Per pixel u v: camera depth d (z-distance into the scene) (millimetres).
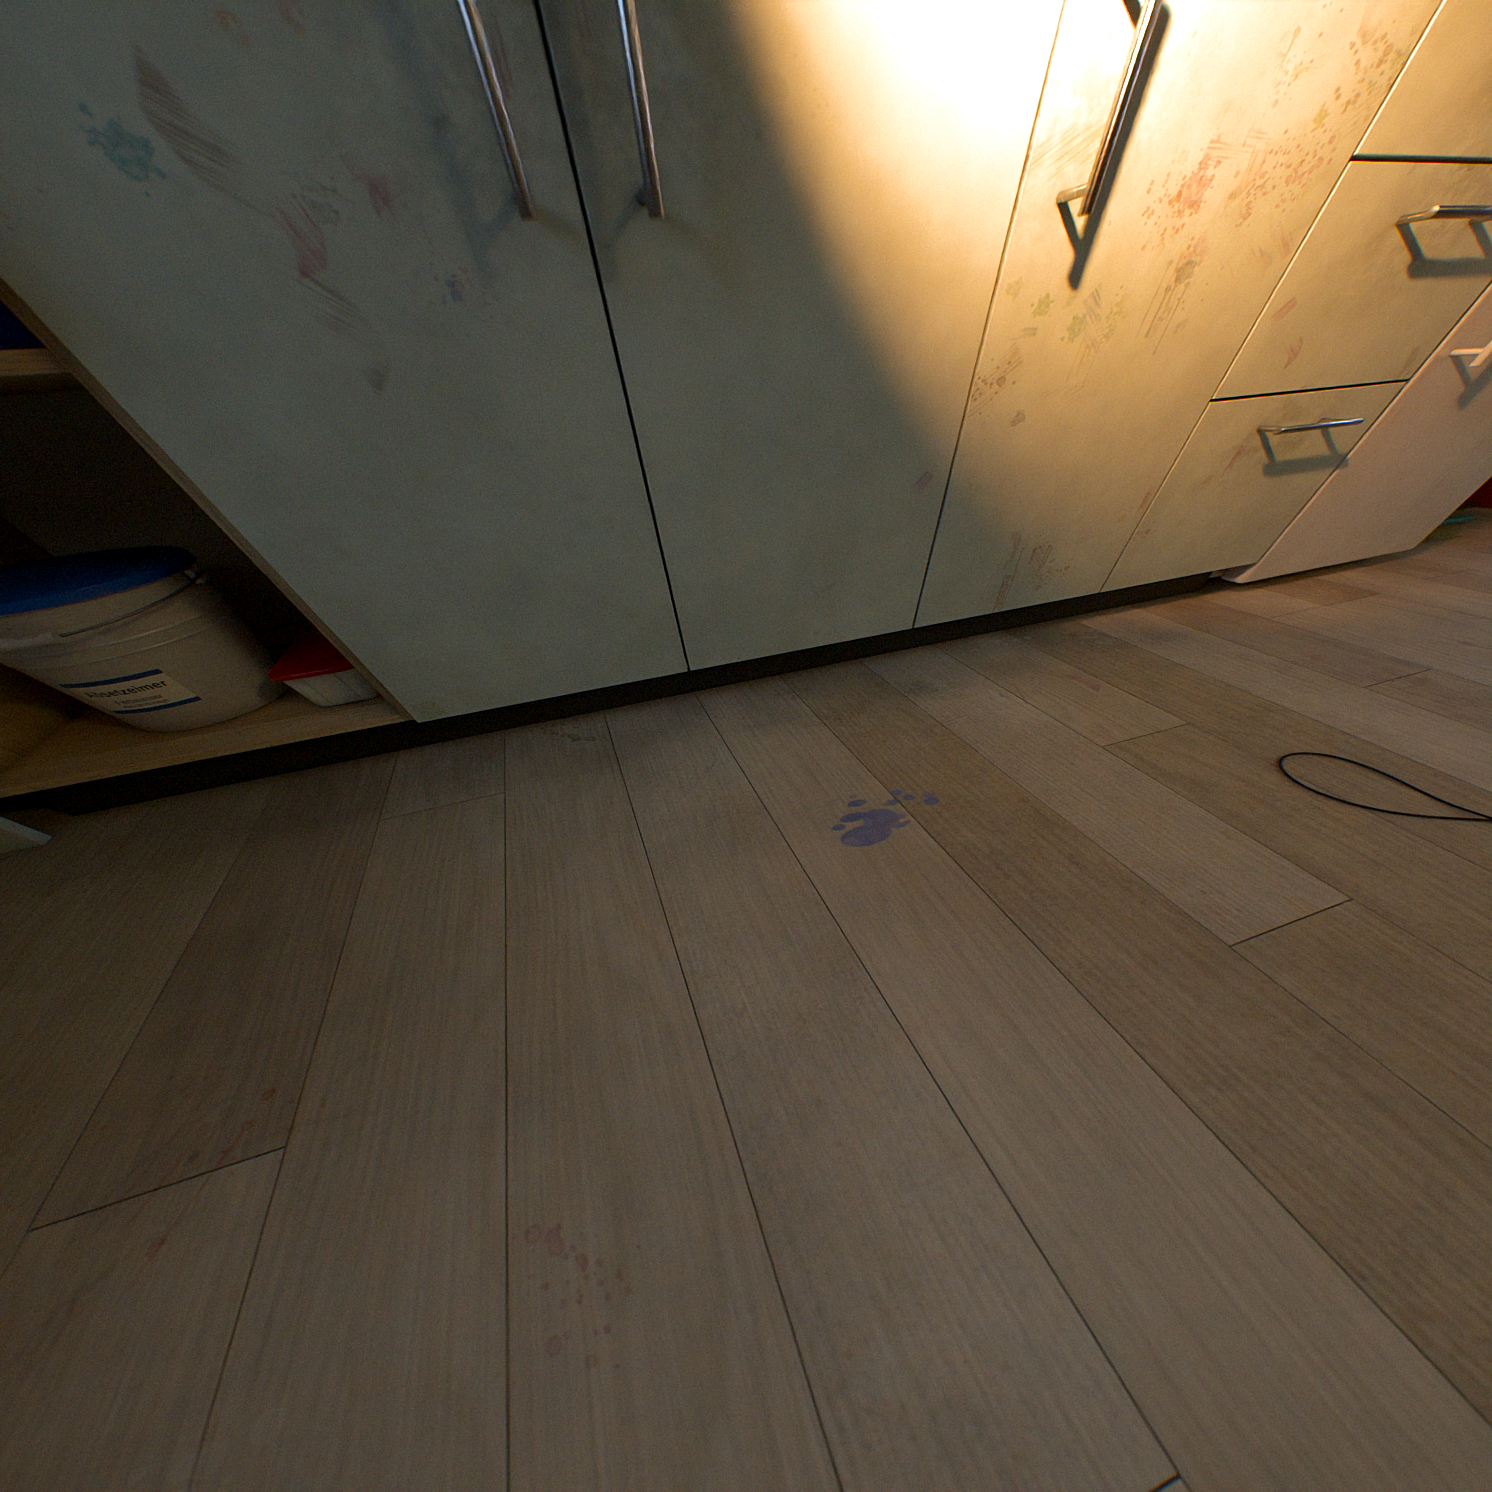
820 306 478
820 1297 310
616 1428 275
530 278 407
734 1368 289
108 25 282
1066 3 381
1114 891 527
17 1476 274
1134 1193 339
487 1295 318
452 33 315
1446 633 920
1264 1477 252
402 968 502
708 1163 365
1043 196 465
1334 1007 425
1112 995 443
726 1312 307
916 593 801
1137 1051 407
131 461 760
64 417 706
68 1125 408
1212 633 970
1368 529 1049
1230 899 512
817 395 537
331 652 724
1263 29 423
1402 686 793
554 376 459
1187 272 553
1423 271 636
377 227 364
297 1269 333
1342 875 527
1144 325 583
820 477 607
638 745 783
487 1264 329
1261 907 503
